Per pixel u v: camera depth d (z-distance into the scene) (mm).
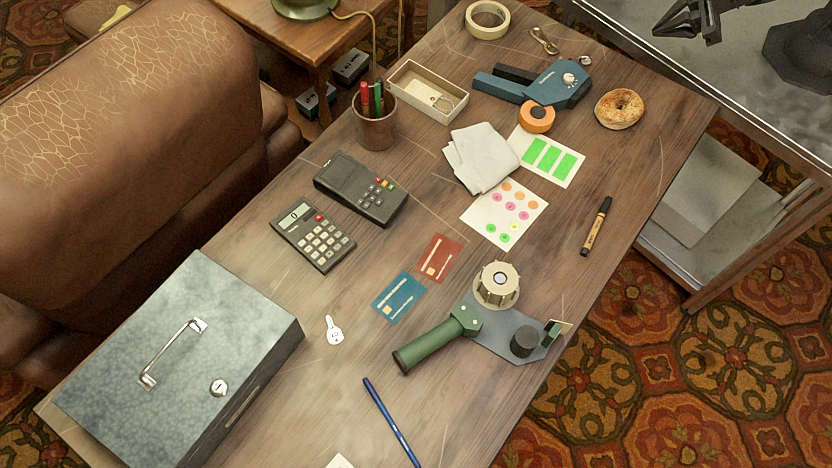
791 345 1702
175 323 819
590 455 1541
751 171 1686
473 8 1239
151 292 1165
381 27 2266
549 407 1597
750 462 1544
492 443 842
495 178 1035
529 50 1215
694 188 1652
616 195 1051
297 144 1363
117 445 741
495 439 845
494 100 1148
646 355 1674
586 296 955
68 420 840
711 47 1243
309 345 903
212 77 857
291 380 876
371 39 2234
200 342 807
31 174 734
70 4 2275
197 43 846
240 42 885
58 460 1496
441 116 1099
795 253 1847
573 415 1588
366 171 1024
